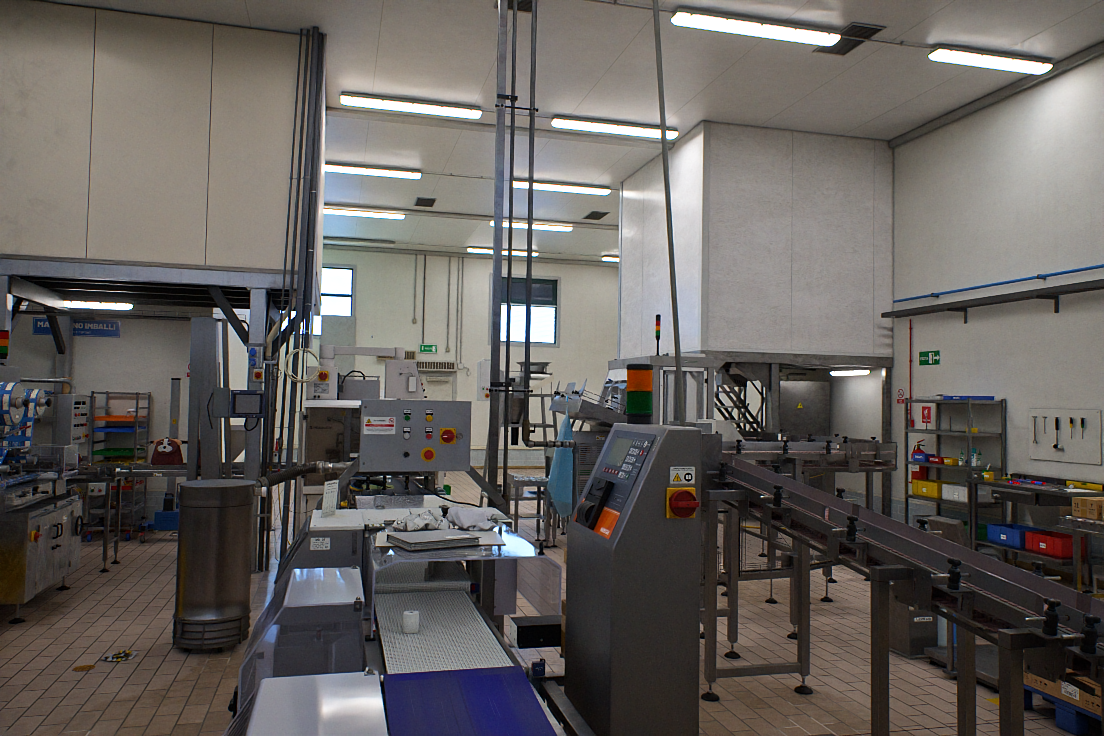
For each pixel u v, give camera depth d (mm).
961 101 9202
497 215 4067
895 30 7501
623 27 7525
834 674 4983
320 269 9489
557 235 16983
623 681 1917
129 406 9709
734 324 9948
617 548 1926
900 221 10419
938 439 9615
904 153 10388
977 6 7037
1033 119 8480
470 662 2225
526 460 19443
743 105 9425
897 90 8910
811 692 4641
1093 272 7755
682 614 1960
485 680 1992
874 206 10496
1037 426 8294
